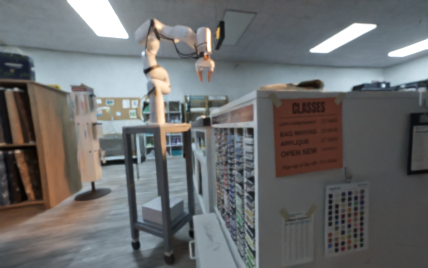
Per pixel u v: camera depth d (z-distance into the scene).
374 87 5.801
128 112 4.500
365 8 2.993
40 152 1.855
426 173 0.537
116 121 4.465
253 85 5.252
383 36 4.014
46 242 1.346
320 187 0.473
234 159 0.659
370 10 3.058
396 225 0.548
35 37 3.545
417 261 0.579
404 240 0.560
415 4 3.017
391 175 0.528
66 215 1.743
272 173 0.434
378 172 0.516
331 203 0.468
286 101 0.426
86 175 2.159
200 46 0.931
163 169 0.989
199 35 0.928
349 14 3.116
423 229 0.575
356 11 3.051
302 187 0.459
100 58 4.270
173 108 4.452
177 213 1.207
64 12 2.815
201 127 1.233
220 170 0.864
